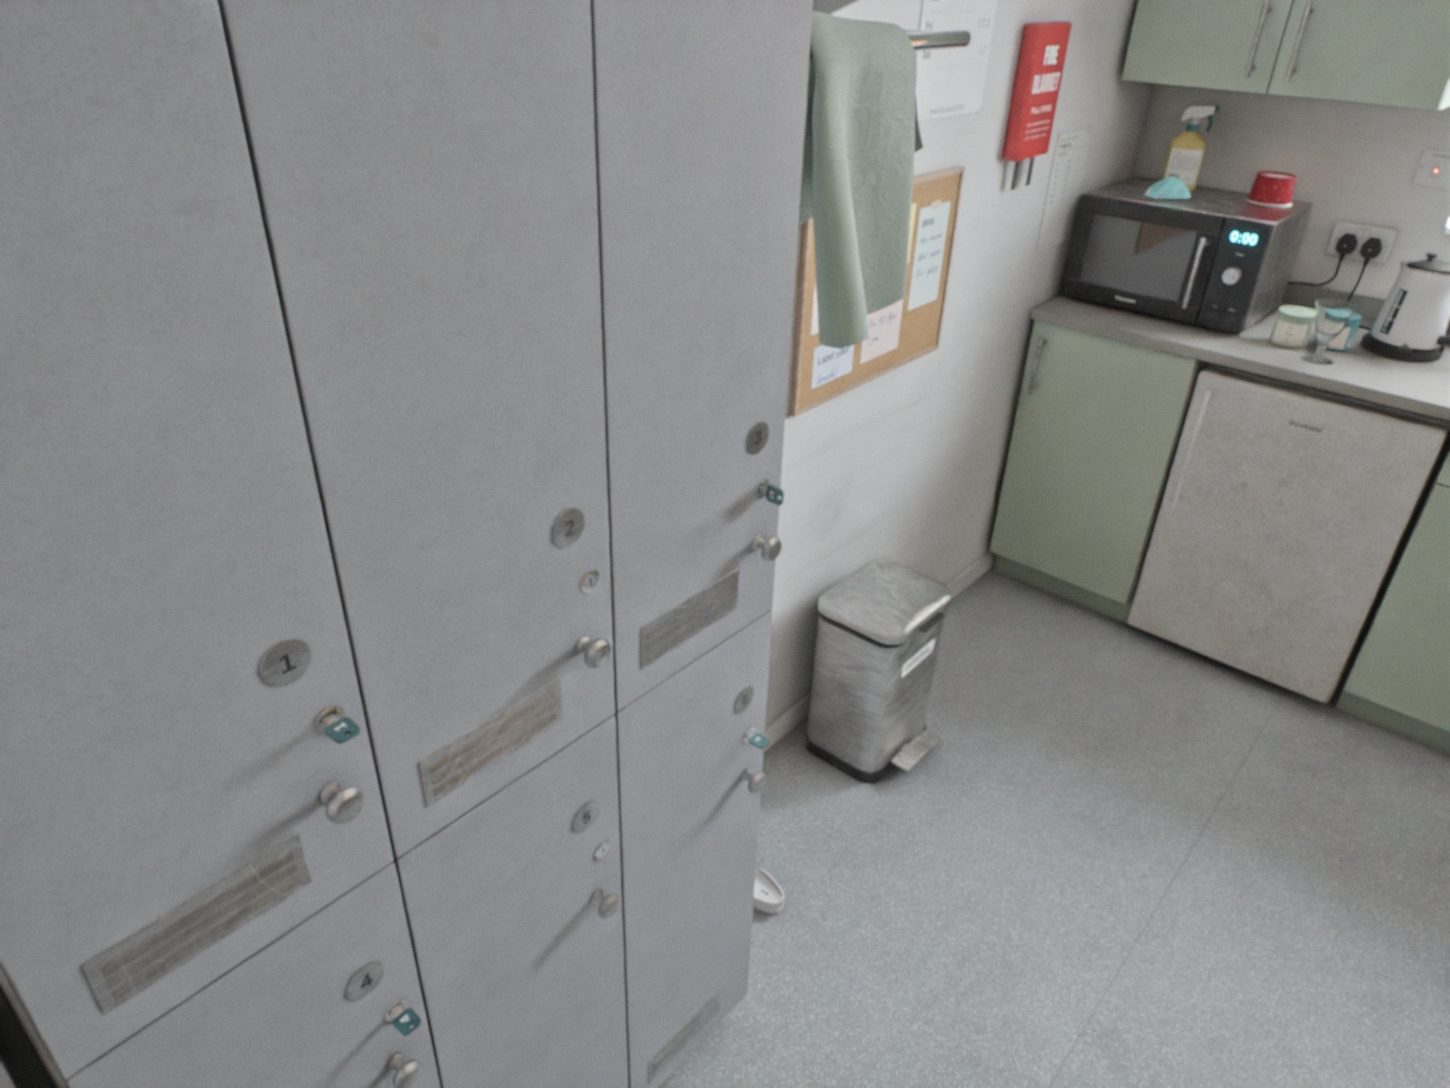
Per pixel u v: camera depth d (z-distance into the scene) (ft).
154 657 2.321
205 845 2.616
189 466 2.223
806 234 6.078
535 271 2.768
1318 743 8.462
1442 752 8.405
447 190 2.468
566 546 3.266
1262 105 8.964
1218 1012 6.254
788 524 7.239
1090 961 6.550
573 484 3.193
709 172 3.156
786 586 7.547
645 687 3.923
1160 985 6.409
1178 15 8.251
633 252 3.028
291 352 2.326
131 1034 2.651
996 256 8.259
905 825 7.538
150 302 2.040
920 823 7.559
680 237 3.161
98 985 2.516
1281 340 8.266
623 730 3.914
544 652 3.381
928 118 6.715
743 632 4.353
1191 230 8.353
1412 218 8.554
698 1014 5.457
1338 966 6.567
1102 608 10.042
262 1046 3.034
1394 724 8.593
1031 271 8.901
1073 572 9.864
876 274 4.846
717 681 4.333
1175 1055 5.999
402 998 3.464
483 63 2.419
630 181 2.916
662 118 2.924
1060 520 9.742
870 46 4.264
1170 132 9.537
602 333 3.066
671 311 3.254
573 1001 4.374
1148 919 6.852
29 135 1.786
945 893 6.998
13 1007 3.251
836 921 6.770
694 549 3.840
